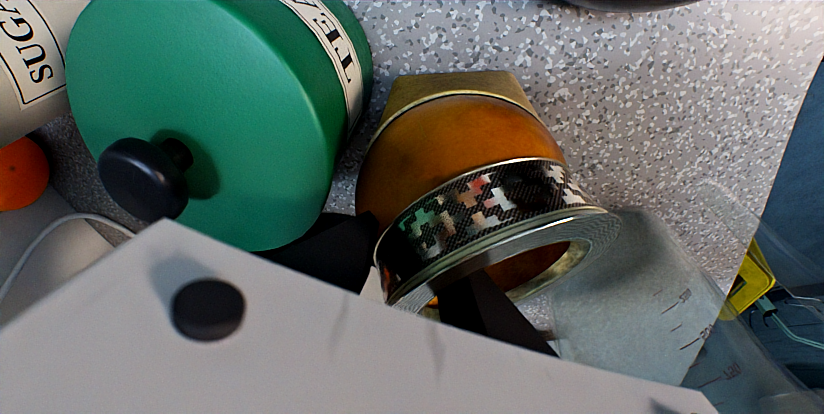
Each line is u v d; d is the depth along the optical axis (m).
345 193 0.220
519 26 0.140
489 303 0.078
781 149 0.149
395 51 0.156
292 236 0.116
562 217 0.072
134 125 0.090
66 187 0.269
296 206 0.105
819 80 0.798
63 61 0.139
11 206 0.206
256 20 0.074
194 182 0.102
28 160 0.209
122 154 0.071
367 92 0.153
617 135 0.165
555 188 0.080
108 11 0.070
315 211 0.106
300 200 0.103
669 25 0.126
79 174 0.252
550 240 0.077
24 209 0.243
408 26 0.148
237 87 0.080
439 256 0.078
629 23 0.129
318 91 0.092
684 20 0.123
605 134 0.166
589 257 0.106
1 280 0.213
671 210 0.190
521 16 0.137
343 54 0.116
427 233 0.083
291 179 0.097
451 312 0.083
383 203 0.097
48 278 0.249
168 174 0.077
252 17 0.073
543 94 0.158
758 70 0.127
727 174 0.166
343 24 0.127
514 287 0.129
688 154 0.164
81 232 0.292
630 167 0.176
